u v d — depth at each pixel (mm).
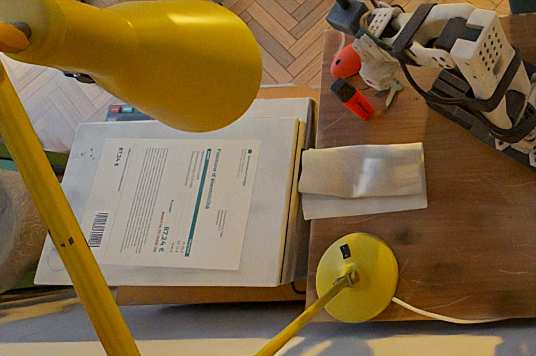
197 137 584
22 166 169
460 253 510
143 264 536
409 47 324
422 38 340
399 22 354
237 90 317
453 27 295
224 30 306
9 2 193
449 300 495
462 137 554
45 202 171
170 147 582
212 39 292
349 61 568
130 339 181
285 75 1448
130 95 262
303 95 751
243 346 471
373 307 482
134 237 548
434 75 585
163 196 561
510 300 489
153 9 263
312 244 530
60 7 198
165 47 258
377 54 367
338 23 433
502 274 498
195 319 638
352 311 481
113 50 228
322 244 529
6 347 513
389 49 327
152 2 273
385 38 354
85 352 474
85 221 561
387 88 532
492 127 354
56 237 171
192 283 523
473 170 539
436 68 588
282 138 571
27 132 173
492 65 297
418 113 570
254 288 656
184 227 545
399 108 575
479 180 535
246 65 320
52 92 1517
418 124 565
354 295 482
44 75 1543
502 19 602
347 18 431
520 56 337
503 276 497
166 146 583
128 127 599
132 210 559
